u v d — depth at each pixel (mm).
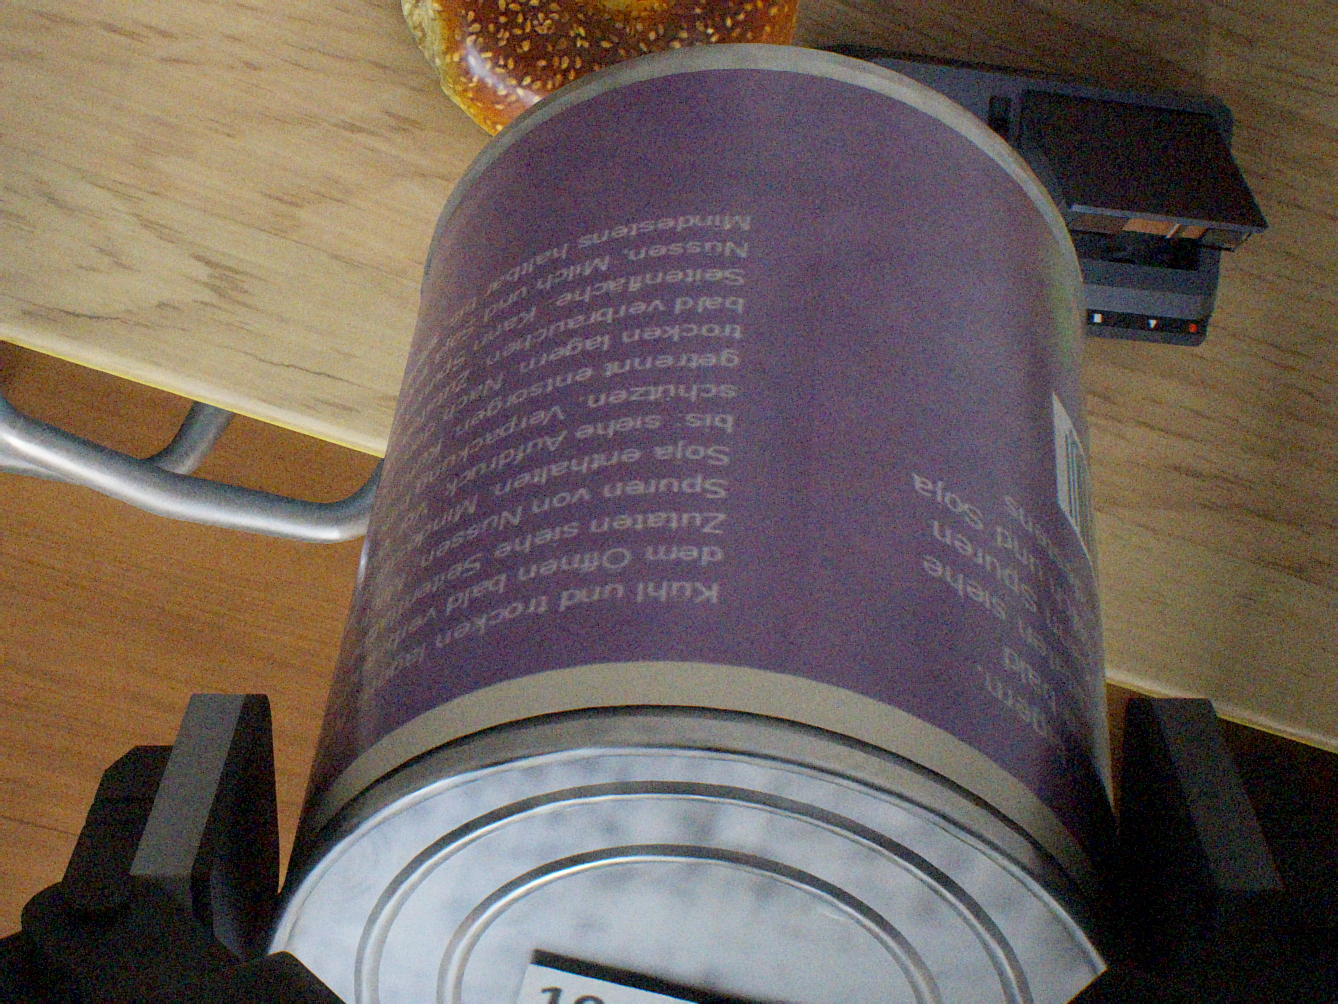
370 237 634
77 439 720
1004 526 268
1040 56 692
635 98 316
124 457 725
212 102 620
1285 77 717
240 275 623
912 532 259
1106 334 681
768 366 273
